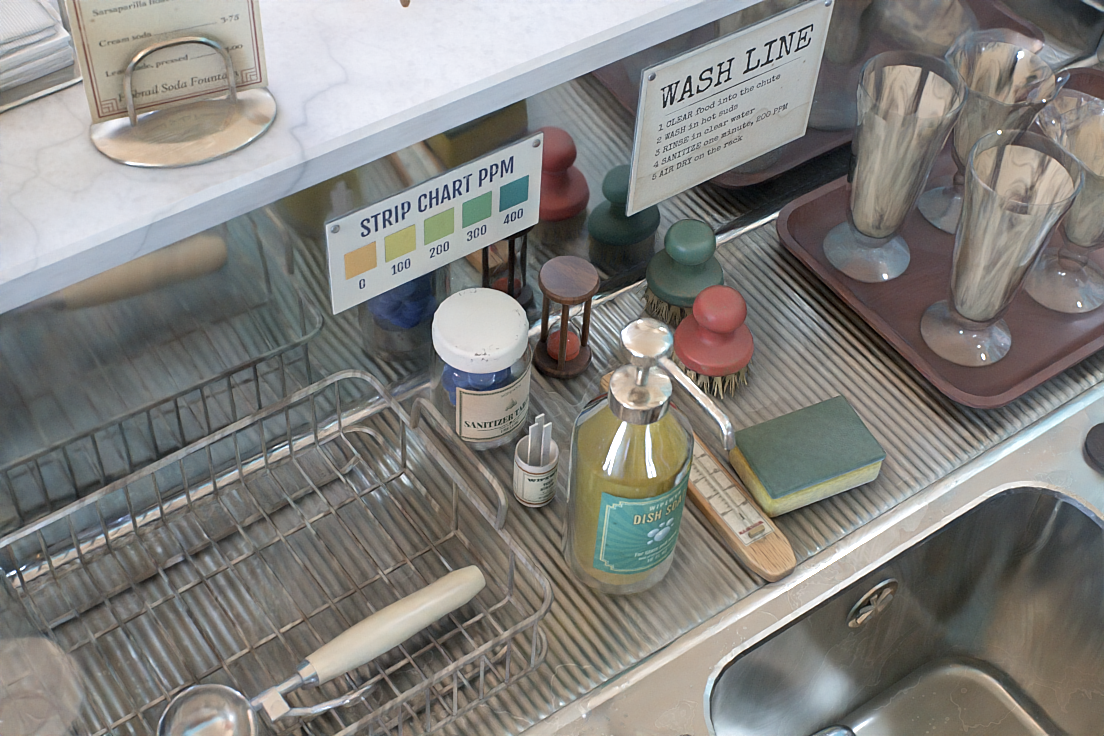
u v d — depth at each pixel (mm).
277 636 1029
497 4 1038
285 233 998
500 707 1014
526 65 1001
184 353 1017
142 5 877
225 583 1066
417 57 998
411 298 1120
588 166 1140
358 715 1007
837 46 1227
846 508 1131
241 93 953
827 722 1259
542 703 1018
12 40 944
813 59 1215
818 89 1252
